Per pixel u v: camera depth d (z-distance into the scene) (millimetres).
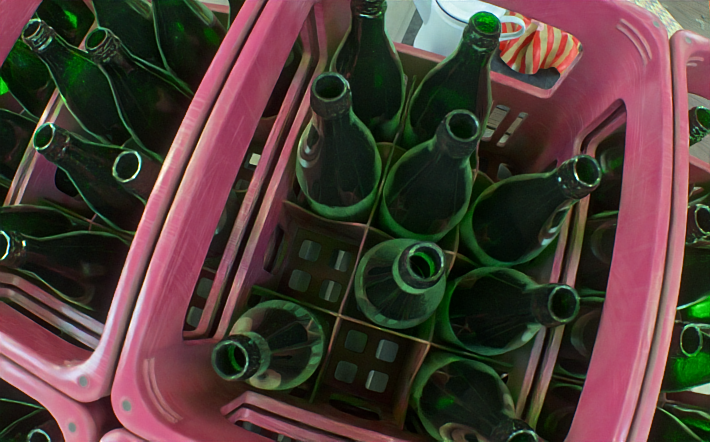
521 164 591
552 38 607
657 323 225
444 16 535
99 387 214
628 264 259
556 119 460
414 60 462
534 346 380
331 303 562
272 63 299
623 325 242
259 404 371
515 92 452
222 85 286
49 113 448
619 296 259
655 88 268
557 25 329
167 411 229
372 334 552
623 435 204
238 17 270
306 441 362
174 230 236
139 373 222
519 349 413
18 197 420
